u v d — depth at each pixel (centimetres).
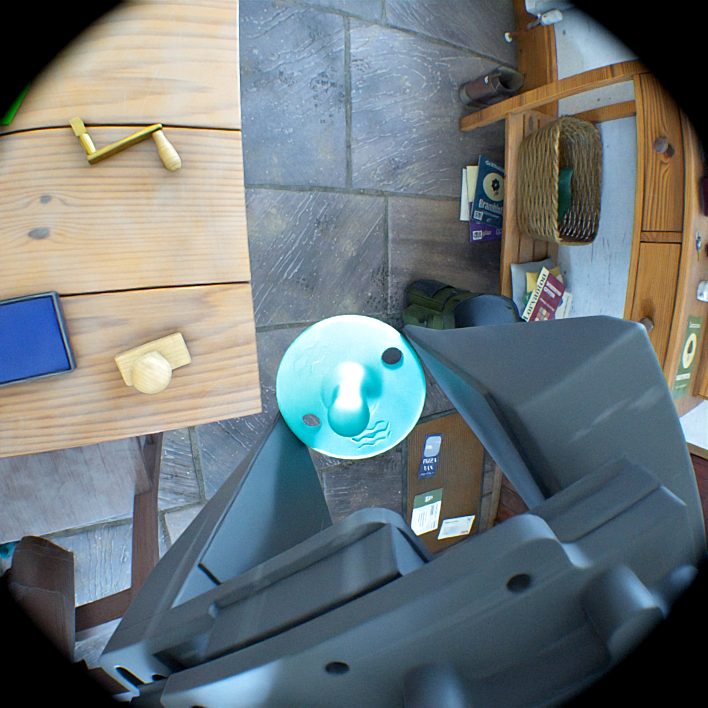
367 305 128.5
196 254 33.4
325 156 110.1
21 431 29.8
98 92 26.6
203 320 35.0
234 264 35.1
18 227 26.5
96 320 30.9
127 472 62.3
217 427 114.5
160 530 113.5
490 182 136.4
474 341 7.2
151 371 27.2
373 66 109.4
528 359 5.3
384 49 109.5
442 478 165.2
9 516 54.2
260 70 95.8
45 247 27.8
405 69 114.1
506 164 113.1
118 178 29.1
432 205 130.7
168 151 29.0
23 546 43.0
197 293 34.3
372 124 114.0
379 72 110.7
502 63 130.6
